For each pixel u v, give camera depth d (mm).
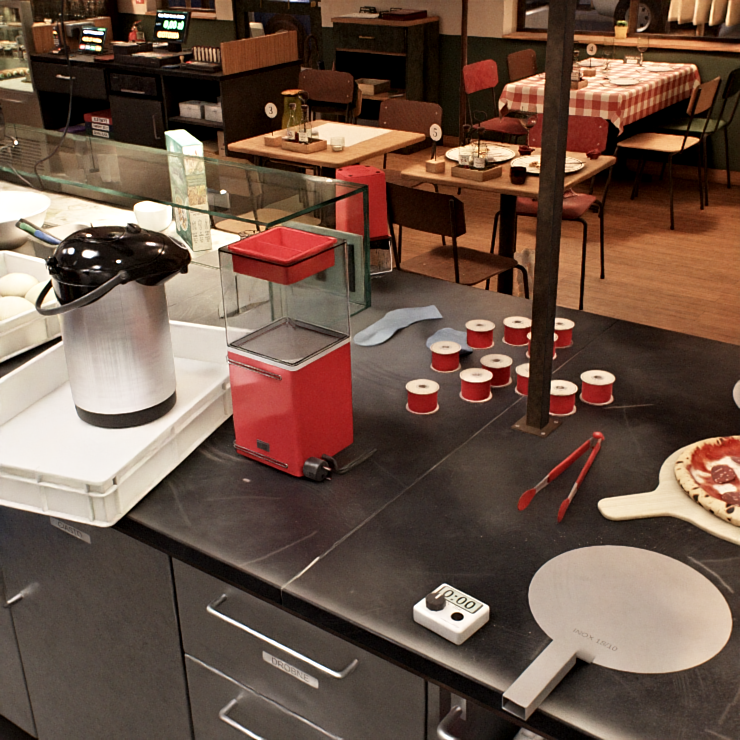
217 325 2306
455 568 1452
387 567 1458
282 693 1564
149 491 1662
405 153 7693
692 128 6244
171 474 1709
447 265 4054
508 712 1228
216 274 2622
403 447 1774
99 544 1735
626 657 1276
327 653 1456
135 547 1668
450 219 3709
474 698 1256
